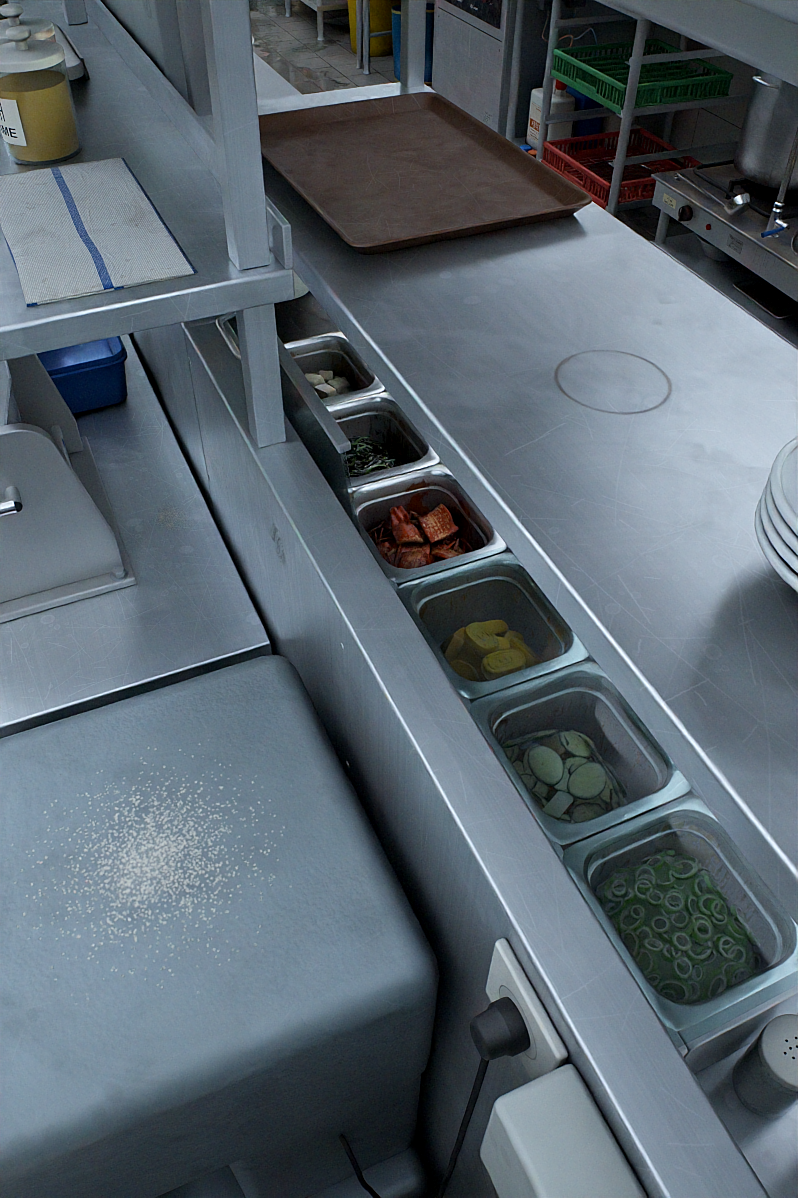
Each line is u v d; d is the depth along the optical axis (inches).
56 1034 26.43
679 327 30.20
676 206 129.70
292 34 230.00
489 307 30.89
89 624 44.73
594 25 141.02
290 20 239.17
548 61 143.78
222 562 47.83
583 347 29.22
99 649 43.64
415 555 44.18
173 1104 25.98
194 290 30.85
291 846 30.80
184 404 50.24
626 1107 20.45
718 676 19.99
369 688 30.13
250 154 29.14
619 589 21.78
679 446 25.69
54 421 51.43
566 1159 20.40
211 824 31.32
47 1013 26.84
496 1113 21.27
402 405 28.30
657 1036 21.54
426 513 46.03
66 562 44.99
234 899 29.46
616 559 22.49
